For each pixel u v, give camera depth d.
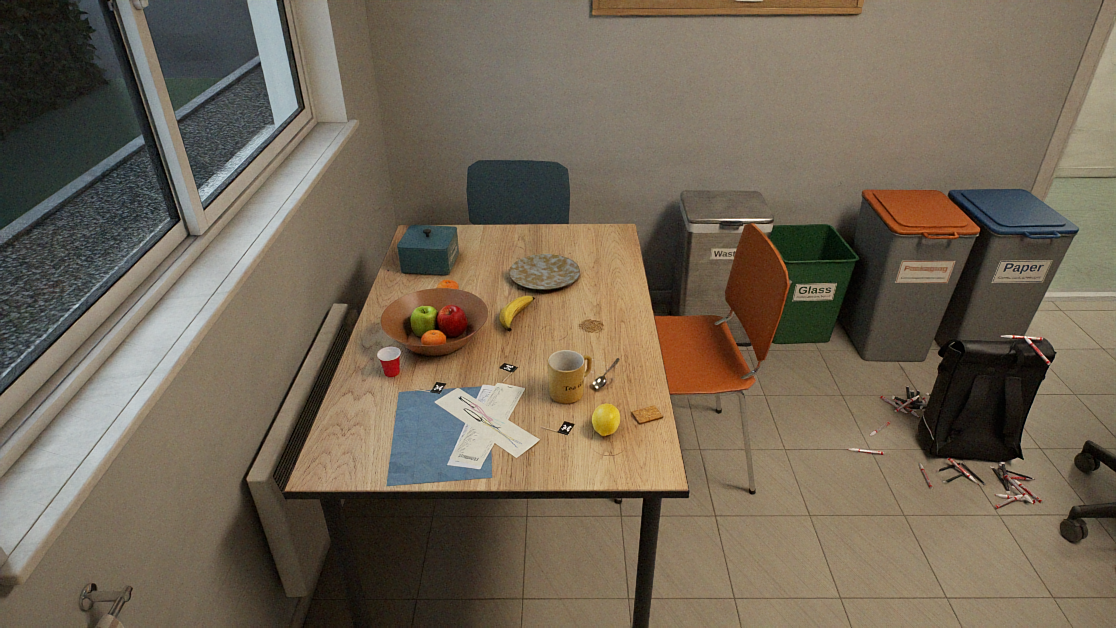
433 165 3.020
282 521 1.677
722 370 2.223
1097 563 2.144
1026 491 2.377
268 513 1.662
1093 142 4.525
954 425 2.412
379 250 2.875
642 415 1.586
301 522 1.778
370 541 2.228
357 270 2.565
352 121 2.455
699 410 2.739
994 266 2.719
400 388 1.683
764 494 2.381
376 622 1.994
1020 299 2.809
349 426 1.573
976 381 2.350
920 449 2.557
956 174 3.038
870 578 2.105
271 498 1.635
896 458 2.518
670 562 2.156
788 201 3.107
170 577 1.336
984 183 3.060
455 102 2.875
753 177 3.047
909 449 2.558
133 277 1.457
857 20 2.704
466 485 1.425
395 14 2.696
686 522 2.284
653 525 1.529
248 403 1.671
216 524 1.514
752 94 2.856
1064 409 2.732
